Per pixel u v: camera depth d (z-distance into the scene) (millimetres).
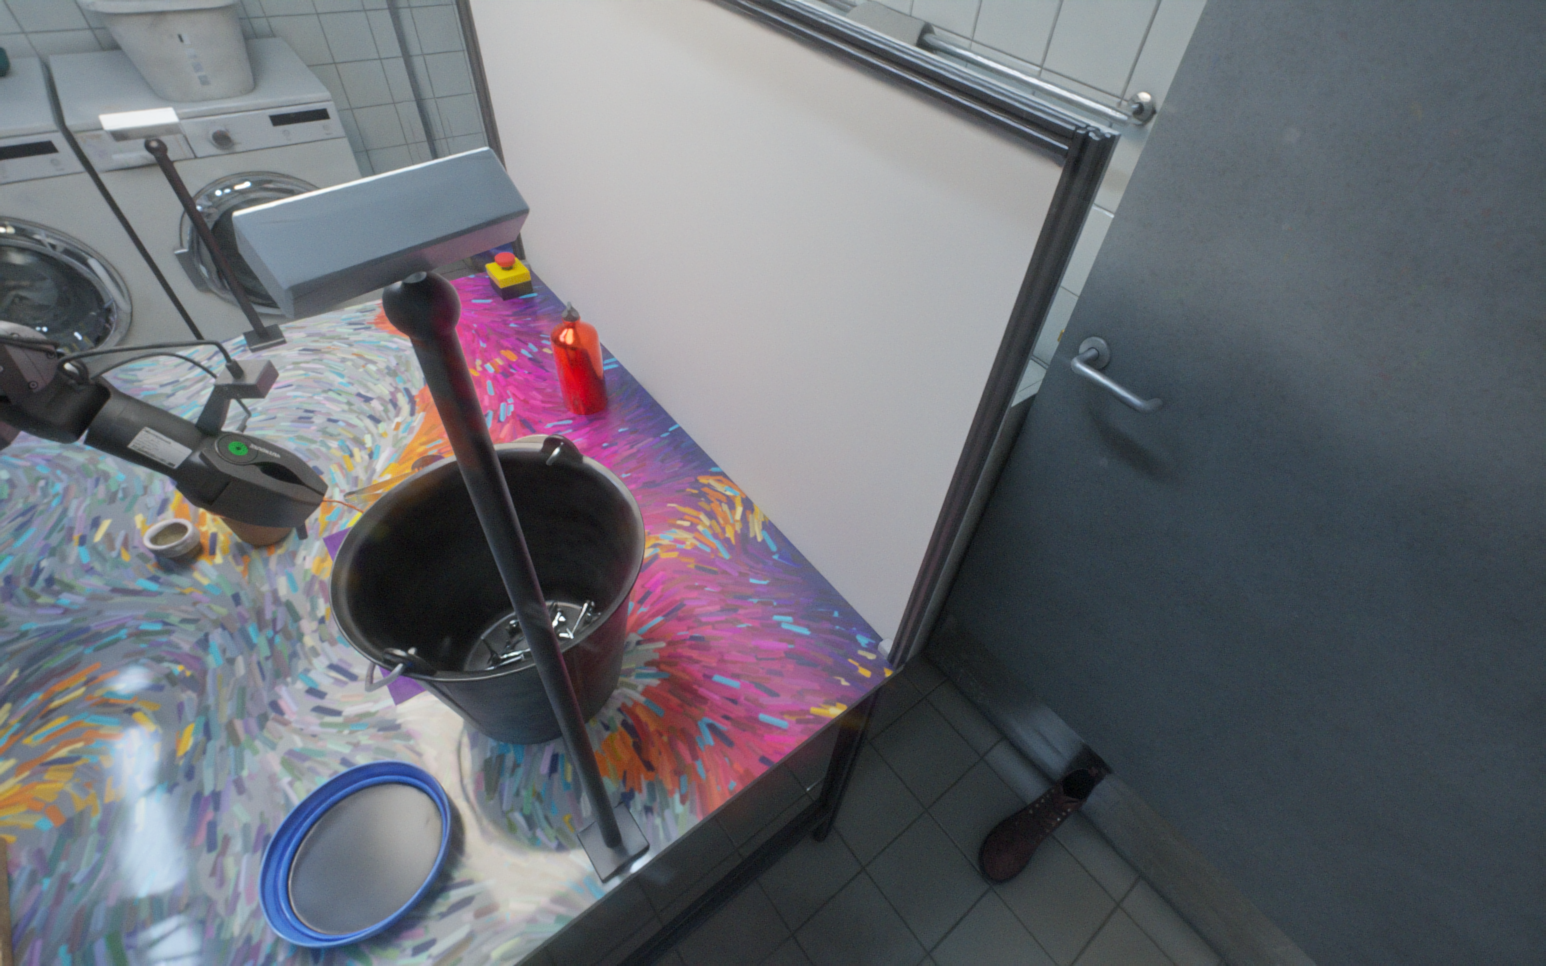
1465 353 741
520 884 744
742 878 1272
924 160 590
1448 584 841
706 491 1161
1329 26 719
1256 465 965
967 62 1100
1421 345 768
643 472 1177
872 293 710
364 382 1265
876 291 704
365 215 233
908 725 1738
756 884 1462
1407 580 875
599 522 856
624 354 1338
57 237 1827
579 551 912
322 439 1159
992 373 602
